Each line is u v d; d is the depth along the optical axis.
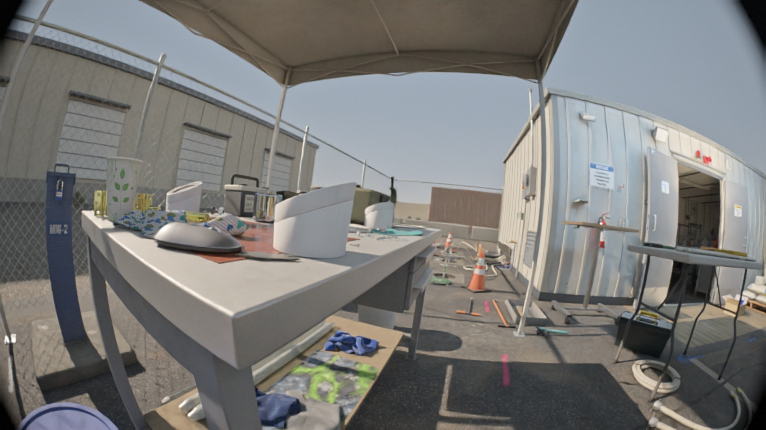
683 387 0.515
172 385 0.704
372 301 0.928
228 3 1.237
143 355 0.789
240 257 0.233
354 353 1.082
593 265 1.963
